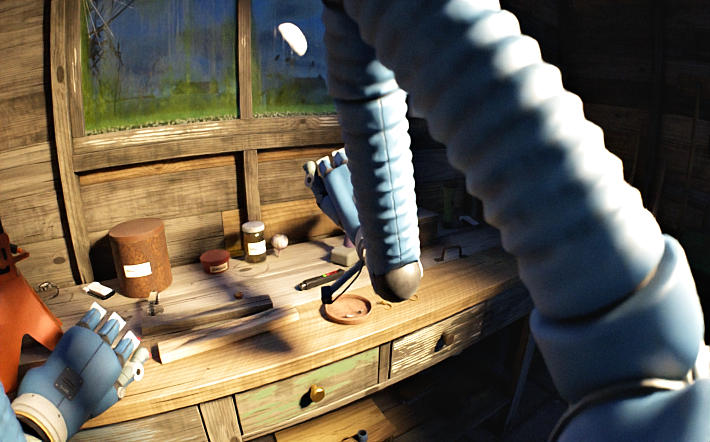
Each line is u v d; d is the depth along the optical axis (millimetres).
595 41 1625
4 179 725
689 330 149
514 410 1359
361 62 316
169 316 733
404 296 521
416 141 1441
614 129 1642
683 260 161
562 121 185
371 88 335
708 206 1134
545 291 206
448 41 204
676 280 153
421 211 1227
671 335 149
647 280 170
